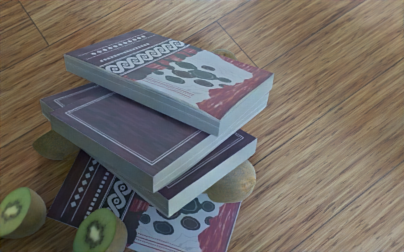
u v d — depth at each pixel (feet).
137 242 1.278
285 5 1.762
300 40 1.686
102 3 1.766
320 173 1.447
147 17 1.736
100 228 1.185
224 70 1.348
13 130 1.517
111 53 1.357
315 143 1.495
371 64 1.636
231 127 1.213
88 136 1.031
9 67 1.630
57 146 1.347
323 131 1.515
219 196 1.215
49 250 1.339
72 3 1.765
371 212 1.390
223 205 1.330
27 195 1.279
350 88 1.591
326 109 1.553
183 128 1.116
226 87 1.217
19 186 1.428
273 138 1.503
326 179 1.438
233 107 1.140
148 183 0.945
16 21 1.724
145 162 0.963
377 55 1.654
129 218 1.312
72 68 1.326
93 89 1.388
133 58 1.342
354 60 1.644
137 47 1.439
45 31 1.704
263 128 1.520
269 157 1.472
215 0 1.774
